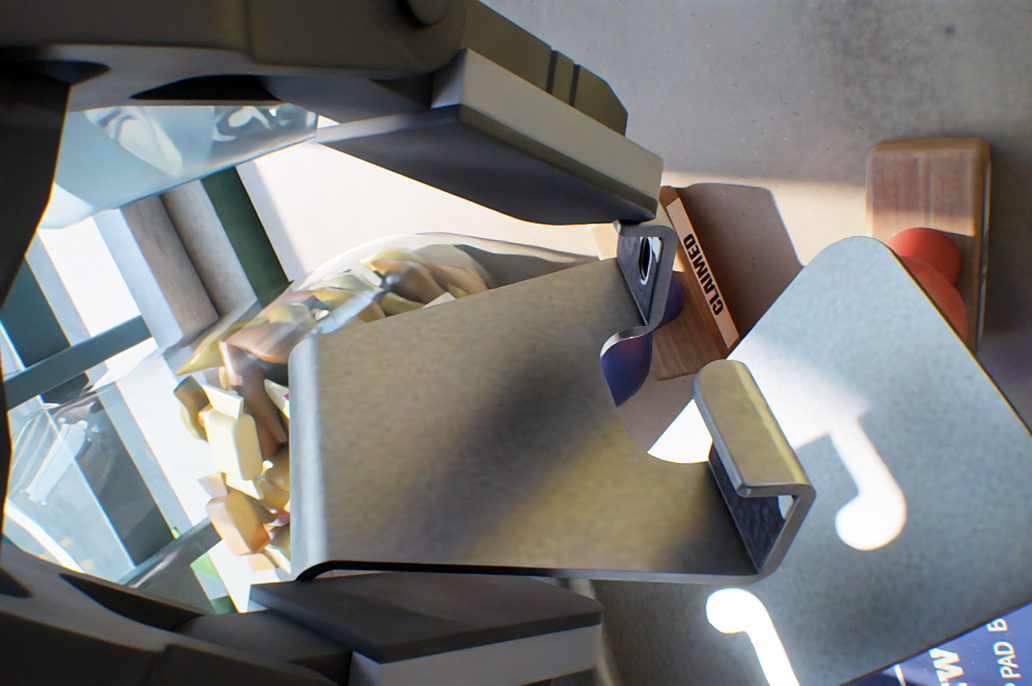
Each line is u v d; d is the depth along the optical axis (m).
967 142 0.192
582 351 0.117
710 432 0.086
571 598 0.105
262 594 0.089
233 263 0.361
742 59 0.221
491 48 0.086
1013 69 0.188
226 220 0.355
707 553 0.095
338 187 0.321
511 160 0.088
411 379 0.113
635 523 0.098
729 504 0.099
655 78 0.236
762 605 0.135
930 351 0.124
